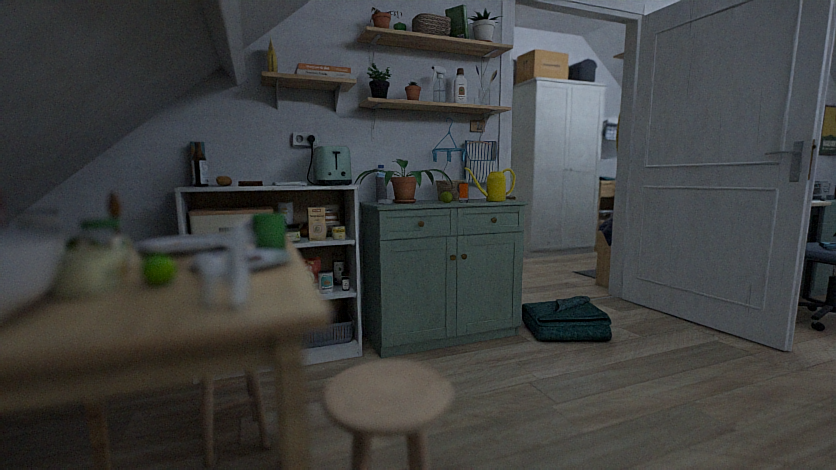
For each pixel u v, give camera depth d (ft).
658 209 9.063
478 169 8.063
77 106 4.197
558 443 4.687
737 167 7.546
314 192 7.212
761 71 7.105
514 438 4.782
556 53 14.929
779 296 7.062
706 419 5.129
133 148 6.185
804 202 6.672
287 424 1.964
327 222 7.103
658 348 7.258
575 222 15.841
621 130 9.944
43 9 2.675
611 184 16.386
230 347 1.856
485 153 8.300
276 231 3.273
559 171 15.206
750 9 7.201
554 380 6.139
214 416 5.268
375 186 7.628
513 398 5.650
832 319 8.650
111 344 1.552
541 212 15.193
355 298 6.991
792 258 6.859
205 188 5.747
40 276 1.722
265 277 2.499
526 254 15.487
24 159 4.394
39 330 1.642
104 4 3.073
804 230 6.751
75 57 3.409
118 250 2.316
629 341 7.574
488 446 4.643
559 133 15.004
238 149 6.707
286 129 6.931
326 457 4.480
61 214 5.976
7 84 3.086
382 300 6.721
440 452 4.548
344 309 7.703
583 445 4.649
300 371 1.949
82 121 4.595
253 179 6.851
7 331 1.633
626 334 7.905
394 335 6.888
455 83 7.581
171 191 6.442
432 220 6.881
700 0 7.970
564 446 4.634
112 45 3.654
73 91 3.874
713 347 7.282
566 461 4.389
